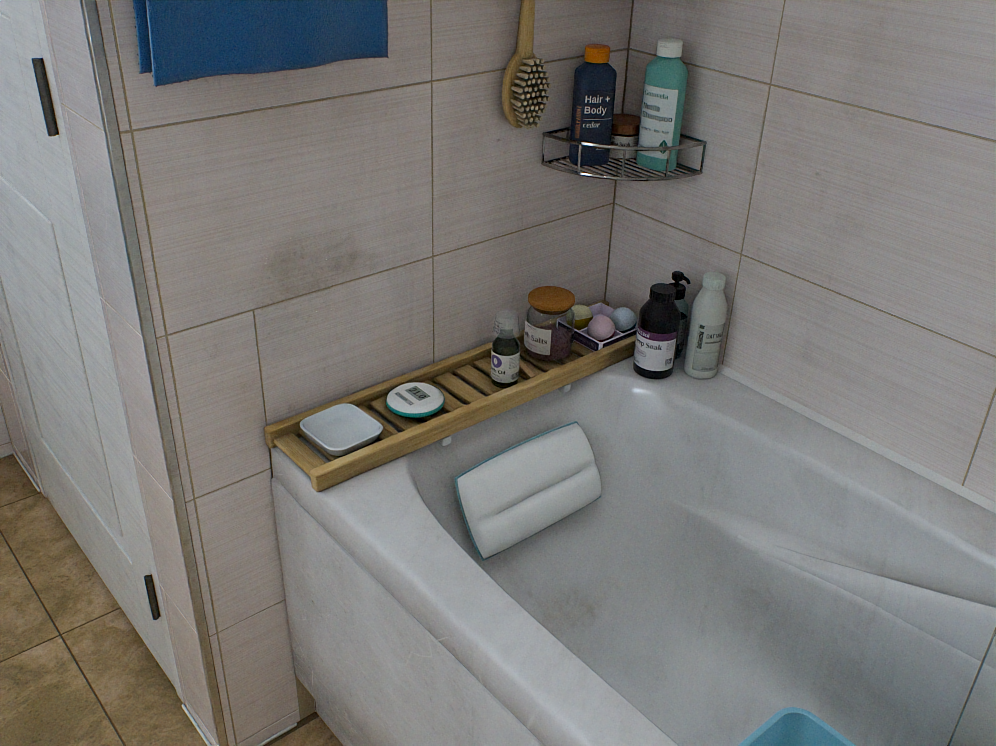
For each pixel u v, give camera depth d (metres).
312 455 1.252
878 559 1.262
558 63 1.375
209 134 1.074
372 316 1.342
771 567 1.345
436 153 1.297
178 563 1.347
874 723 1.308
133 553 1.564
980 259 1.138
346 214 1.242
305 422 1.289
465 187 1.356
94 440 1.530
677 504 1.479
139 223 1.064
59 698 1.629
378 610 1.186
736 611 1.445
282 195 1.168
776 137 1.303
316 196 1.200
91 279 1.233
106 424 1.426
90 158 1.077
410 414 1.310
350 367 1.354
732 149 1.365
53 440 1.811
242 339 1.216
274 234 1.183
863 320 1.287
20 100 1.233
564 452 1.427
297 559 1.357
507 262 1.475
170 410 1.190
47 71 1.099
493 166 1.375
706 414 1.417
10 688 1.644
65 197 1.211
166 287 1.117
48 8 1.027
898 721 1.273
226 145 1.093
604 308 1.619
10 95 1.264
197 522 1.291
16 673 1.673
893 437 1.308
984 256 1.133
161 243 1.091
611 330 1.511
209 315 1.170
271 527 1.381
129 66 0.987
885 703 1.280
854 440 1.348
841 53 1.193
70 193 1.187
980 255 1.137
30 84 1.174
